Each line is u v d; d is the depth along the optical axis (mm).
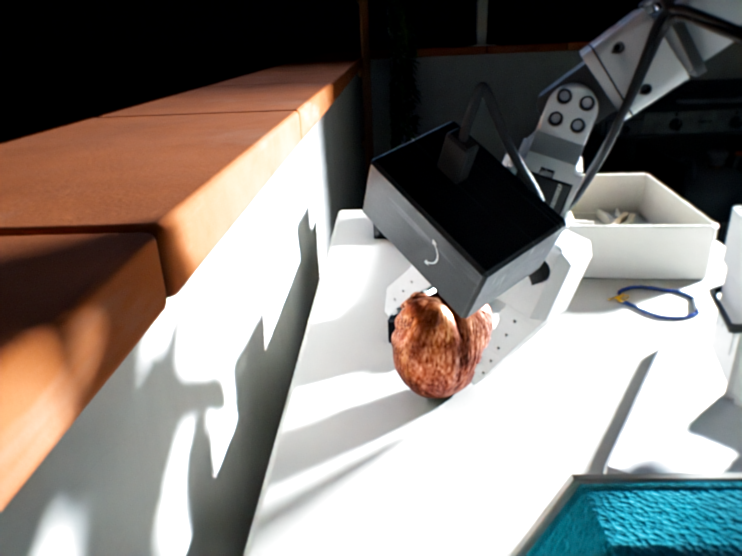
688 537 137
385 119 2528
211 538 310
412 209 217
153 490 238
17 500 153
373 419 342
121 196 245
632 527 141
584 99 251
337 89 904
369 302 492
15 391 123
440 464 304
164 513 249
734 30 199
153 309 194
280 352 508
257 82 879
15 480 122
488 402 353
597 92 256
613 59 238
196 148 349
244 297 390
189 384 283
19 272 166
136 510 222
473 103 194
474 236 210
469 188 222
